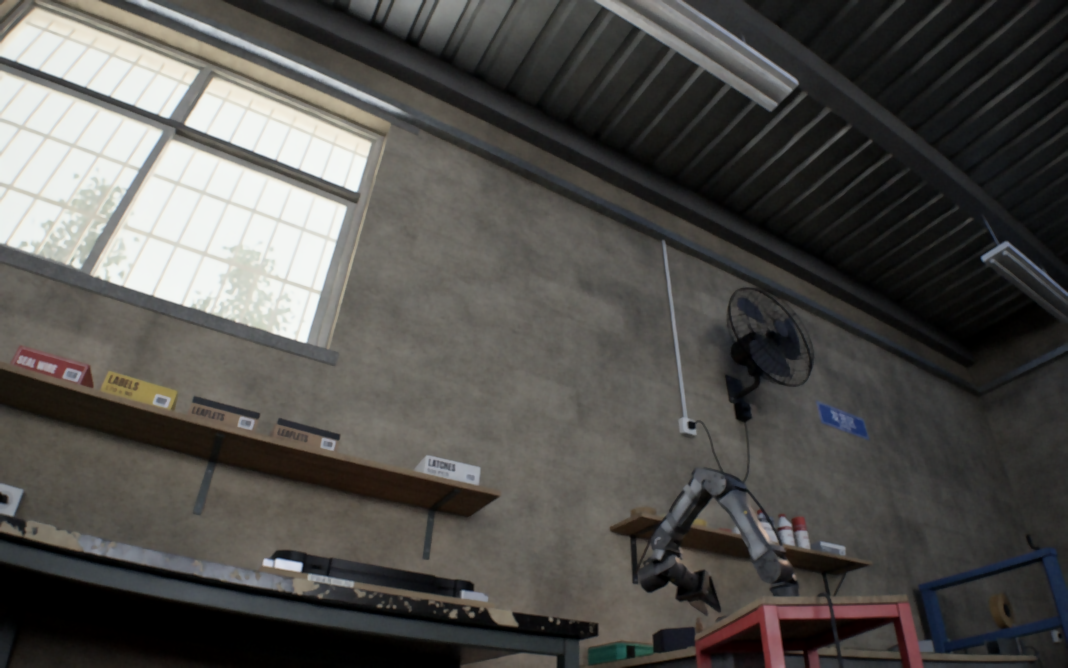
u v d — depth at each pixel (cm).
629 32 329.2
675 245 388.2
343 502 204.9
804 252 463.7
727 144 388.1
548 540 238.1
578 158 373.4
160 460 181.2
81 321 187.7
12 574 121.4
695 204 411.8
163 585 104.4
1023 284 377.2
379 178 287.8
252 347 215.1
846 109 331.5
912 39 322.1
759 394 358.5
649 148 392.5
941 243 453.8
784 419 359.1
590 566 241.9
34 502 157.1
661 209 405.3
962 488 437.4
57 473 163.9
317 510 199.2
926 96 351.3
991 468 482.6
